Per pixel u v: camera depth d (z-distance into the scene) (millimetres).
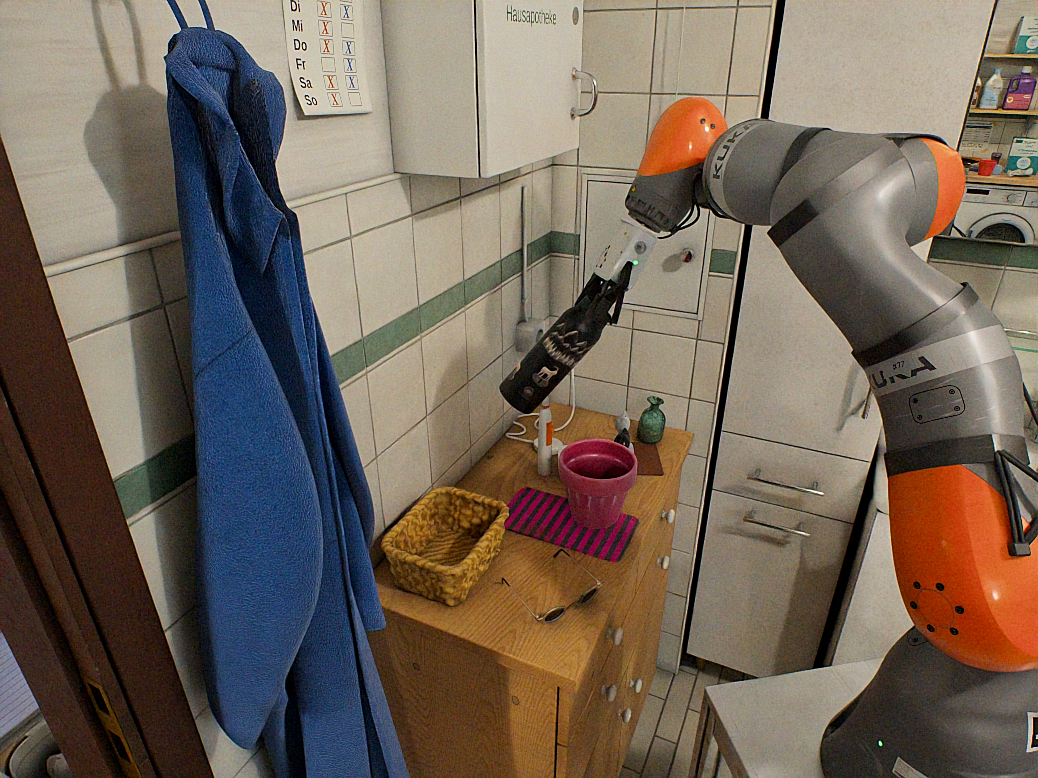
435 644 1073
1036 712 674
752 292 1428
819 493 1501
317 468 707
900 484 672
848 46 1177
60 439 601
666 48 1308
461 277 1232
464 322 1276
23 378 562
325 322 915
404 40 904
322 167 860
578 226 1541
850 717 834
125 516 689
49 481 599
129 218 637
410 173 1018
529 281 1519
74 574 634
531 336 1491
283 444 665
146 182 646
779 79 1244
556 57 1061
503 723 1081
